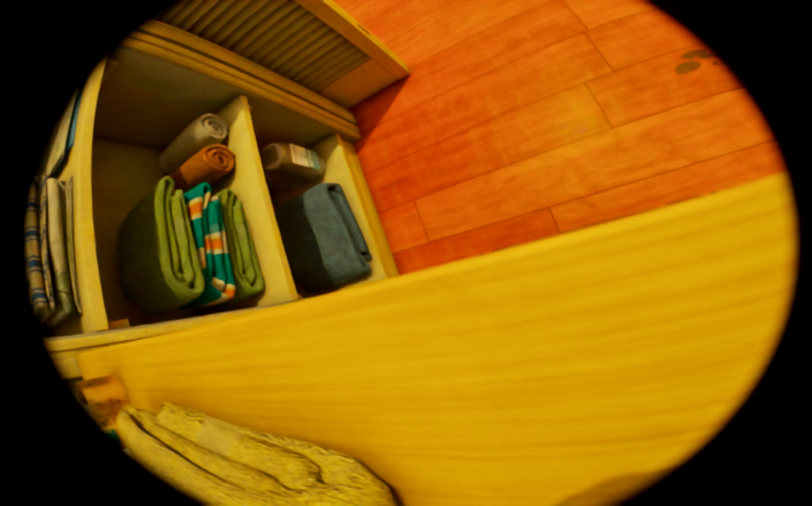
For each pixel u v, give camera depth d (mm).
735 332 73
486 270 105
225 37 778
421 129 1124
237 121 812
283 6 728
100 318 403
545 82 932
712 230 77
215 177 785
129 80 637
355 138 1230
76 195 437
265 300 748
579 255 92
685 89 758
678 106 770
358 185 1171
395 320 120
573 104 897
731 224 74
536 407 97
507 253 103
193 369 187
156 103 749
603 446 87
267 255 745
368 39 915
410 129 1144
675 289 81
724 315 75
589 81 874
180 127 879
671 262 81
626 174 838
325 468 125
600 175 869
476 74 1032
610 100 851
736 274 74
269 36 807
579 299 92
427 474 114
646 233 84
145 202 657
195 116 851
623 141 839
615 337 87
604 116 860
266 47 850
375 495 107
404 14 1161
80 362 326
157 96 725
